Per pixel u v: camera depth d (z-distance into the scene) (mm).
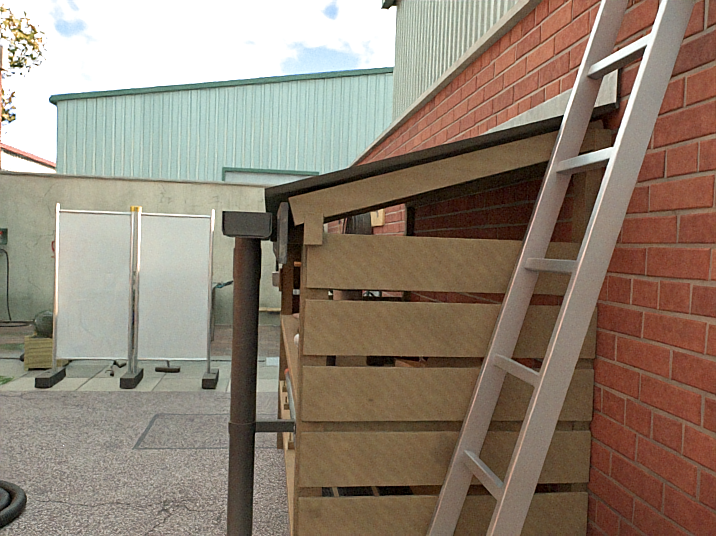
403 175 1625
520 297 1592
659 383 1456
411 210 3955
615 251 1656
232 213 1564
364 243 1635
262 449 3884
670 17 1285
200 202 9537
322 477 1645
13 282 9231
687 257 1371
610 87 1682
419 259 1656
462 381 1685
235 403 1665
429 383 1673
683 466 1365
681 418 1378
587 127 1686
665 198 1454
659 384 1455
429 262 1660
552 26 2073
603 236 1285
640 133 1287
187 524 2826
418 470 1679
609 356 1670
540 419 1283
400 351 1659
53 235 9278
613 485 1632
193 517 2899
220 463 3614
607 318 1686
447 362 2443
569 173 1558
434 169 1635
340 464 1650
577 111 1592
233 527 1676
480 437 1593
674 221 1421
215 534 2739
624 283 1611
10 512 2771
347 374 1643
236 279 1658
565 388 1288
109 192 9358
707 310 1304
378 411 1658
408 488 2210
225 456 3734
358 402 1650
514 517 1285
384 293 4920
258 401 5050
